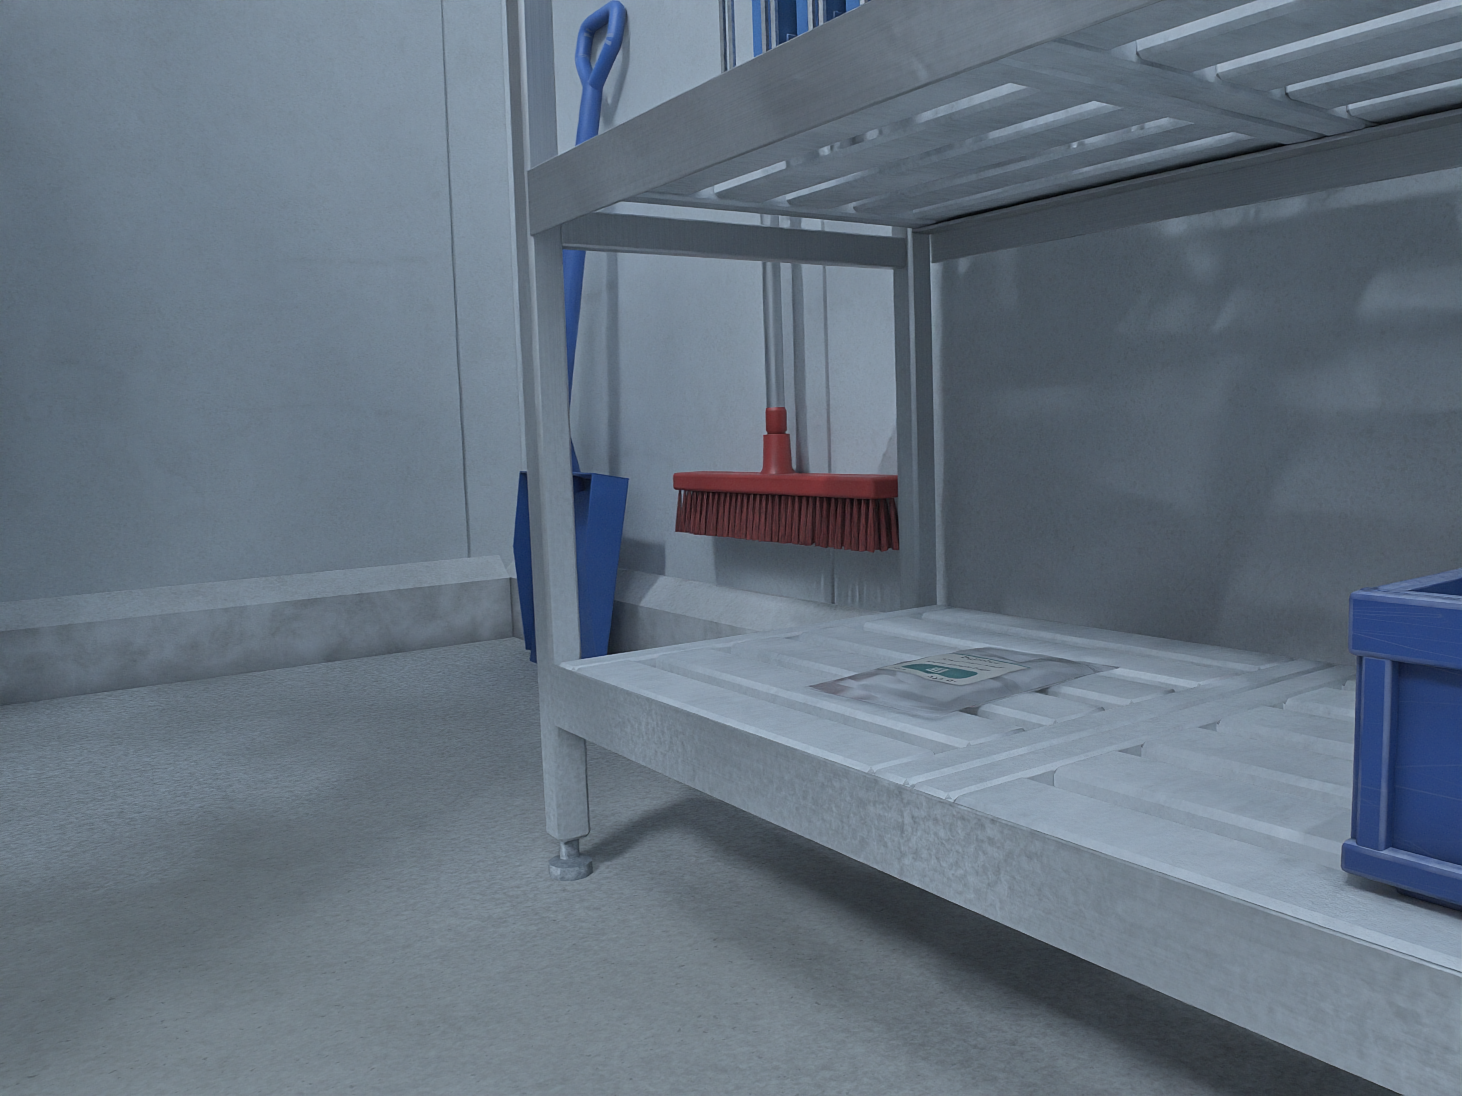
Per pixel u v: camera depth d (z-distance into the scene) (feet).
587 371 6.789
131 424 6.362
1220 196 3.073
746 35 5.215
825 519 4.647
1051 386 3.942
